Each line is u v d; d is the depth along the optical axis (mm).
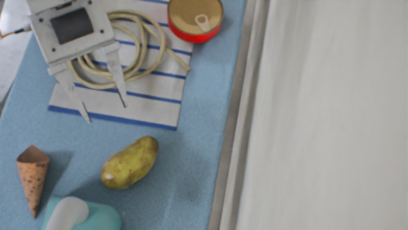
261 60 844
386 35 153
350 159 171
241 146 1033
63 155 725
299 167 273
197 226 689
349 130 179
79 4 636
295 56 379
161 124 745
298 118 309
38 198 685
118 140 737
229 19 829
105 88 762
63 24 616
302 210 242
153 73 781
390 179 128
